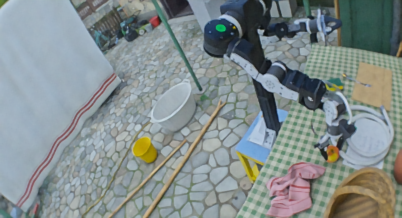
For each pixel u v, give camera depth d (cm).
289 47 248.4
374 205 45.2
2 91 77.7
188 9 559.8
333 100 50.6
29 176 98.8
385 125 59.3
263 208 65.1
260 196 68.7
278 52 249.7
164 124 212.7
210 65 290.9
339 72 90.0
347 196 52.7
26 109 95.5
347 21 147.3
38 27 89.5
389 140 53.5
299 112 85.7
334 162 64.0
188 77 292.3
